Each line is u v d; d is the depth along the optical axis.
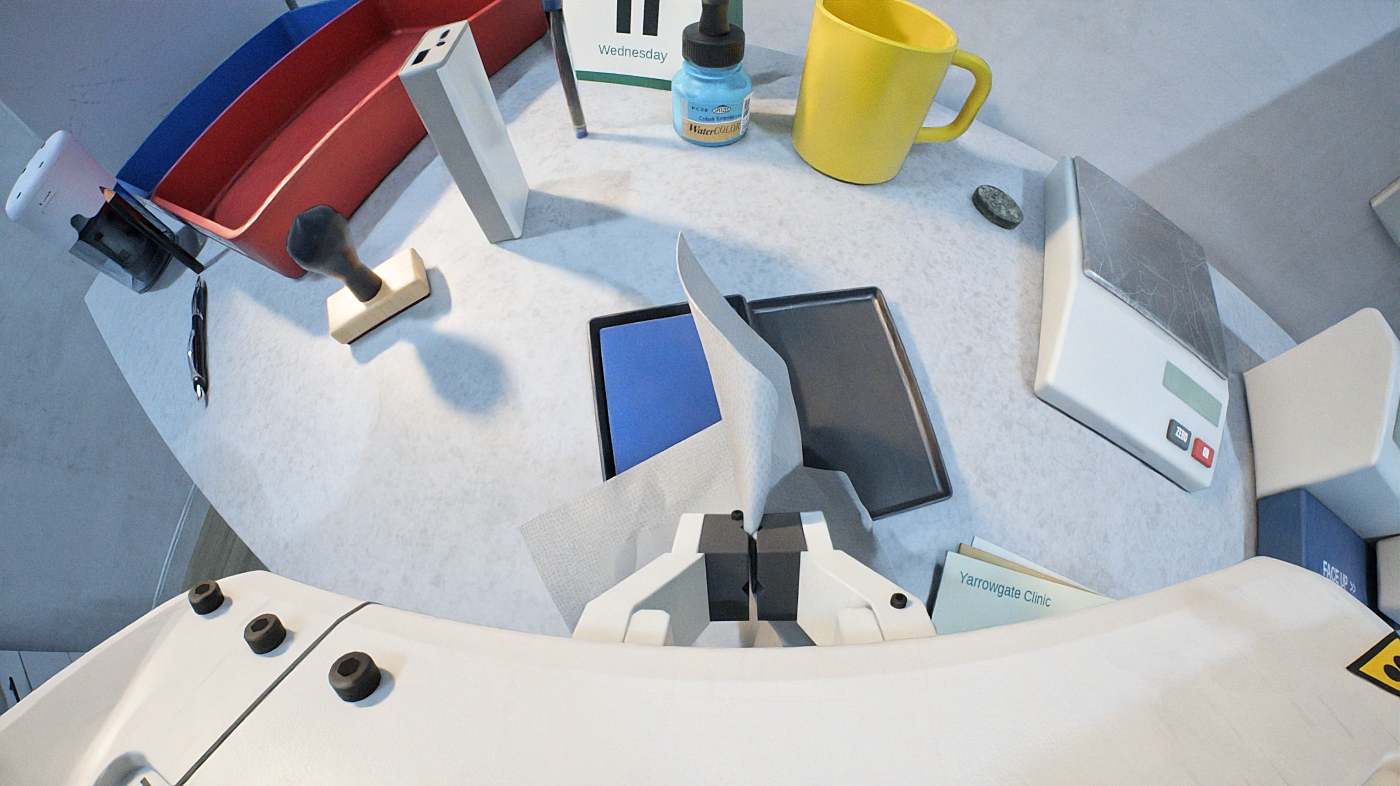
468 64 0.142
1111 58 0.195
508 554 0.167
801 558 0.077
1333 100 0.092
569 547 0.156
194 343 0.186
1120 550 0.173
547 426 0.187
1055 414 0.198
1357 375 0.109
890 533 0.176
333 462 0.176
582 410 0.190
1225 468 0.190
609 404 0.177
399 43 0.327
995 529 0.177
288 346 0.197
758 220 0.232
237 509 0.162
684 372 0.183
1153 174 0.247
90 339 0.477
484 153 0.168
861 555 0.146
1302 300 0.219
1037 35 0.214
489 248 0.221
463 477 0.177
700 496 0.163
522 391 0.193
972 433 0.193
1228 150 0.186
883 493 0.179
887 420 0.190
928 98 0.188
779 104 0.275
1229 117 0.167
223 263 0.221
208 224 0.160
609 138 0.255
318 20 0.327
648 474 0.165
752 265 0.221
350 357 0.196
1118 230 0.200
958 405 0.198
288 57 0.245
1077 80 0.225
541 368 0.197
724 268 0.219
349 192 0.219
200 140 0.205
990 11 0.217
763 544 0.081
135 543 0.671
